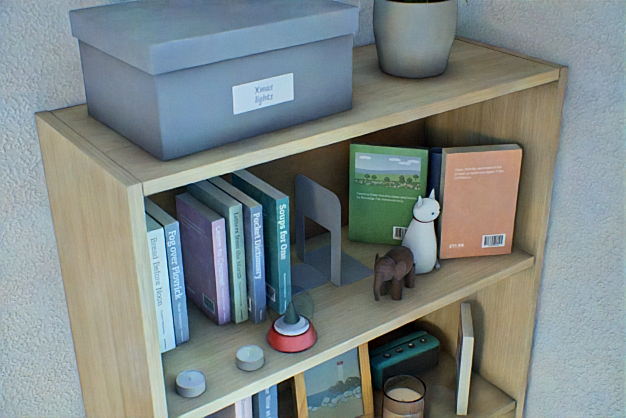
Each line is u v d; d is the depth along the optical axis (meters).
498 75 1.232
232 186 1.210
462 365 1.467
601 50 1.274
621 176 1.306
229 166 0.948
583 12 1.282
